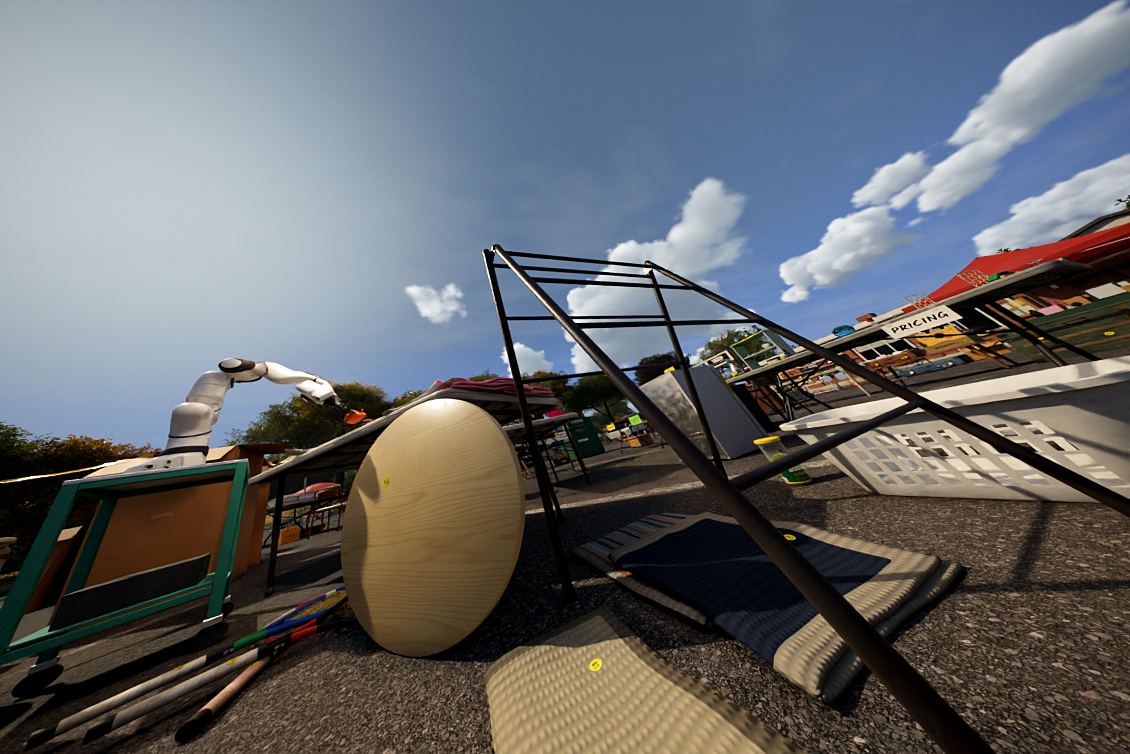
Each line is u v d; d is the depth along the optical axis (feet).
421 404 2.799
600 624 1.450
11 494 47.152
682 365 2.955
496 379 3.517
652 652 1.184
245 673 1.840
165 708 1.792
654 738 0.874
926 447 1.964
